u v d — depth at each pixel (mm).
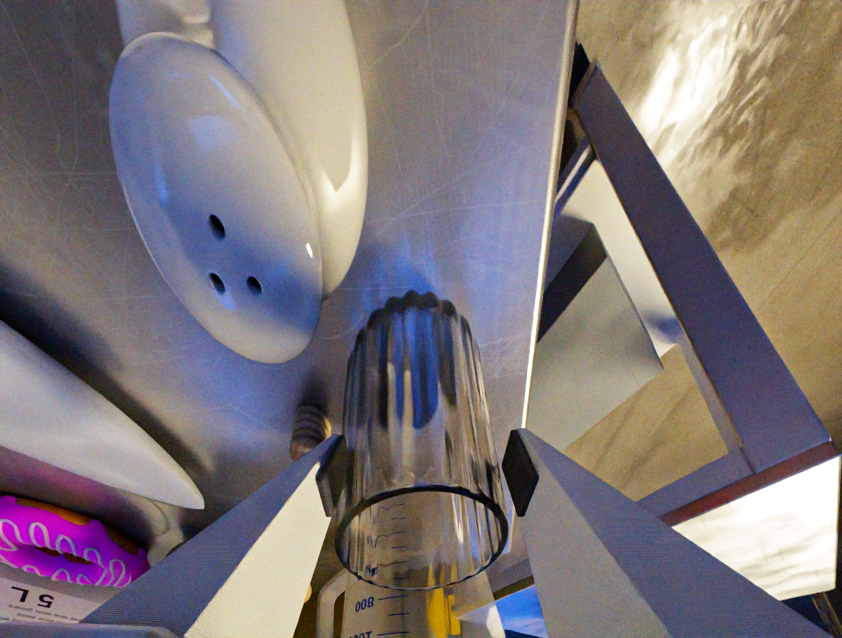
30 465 168
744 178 513
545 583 59
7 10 59
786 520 246
